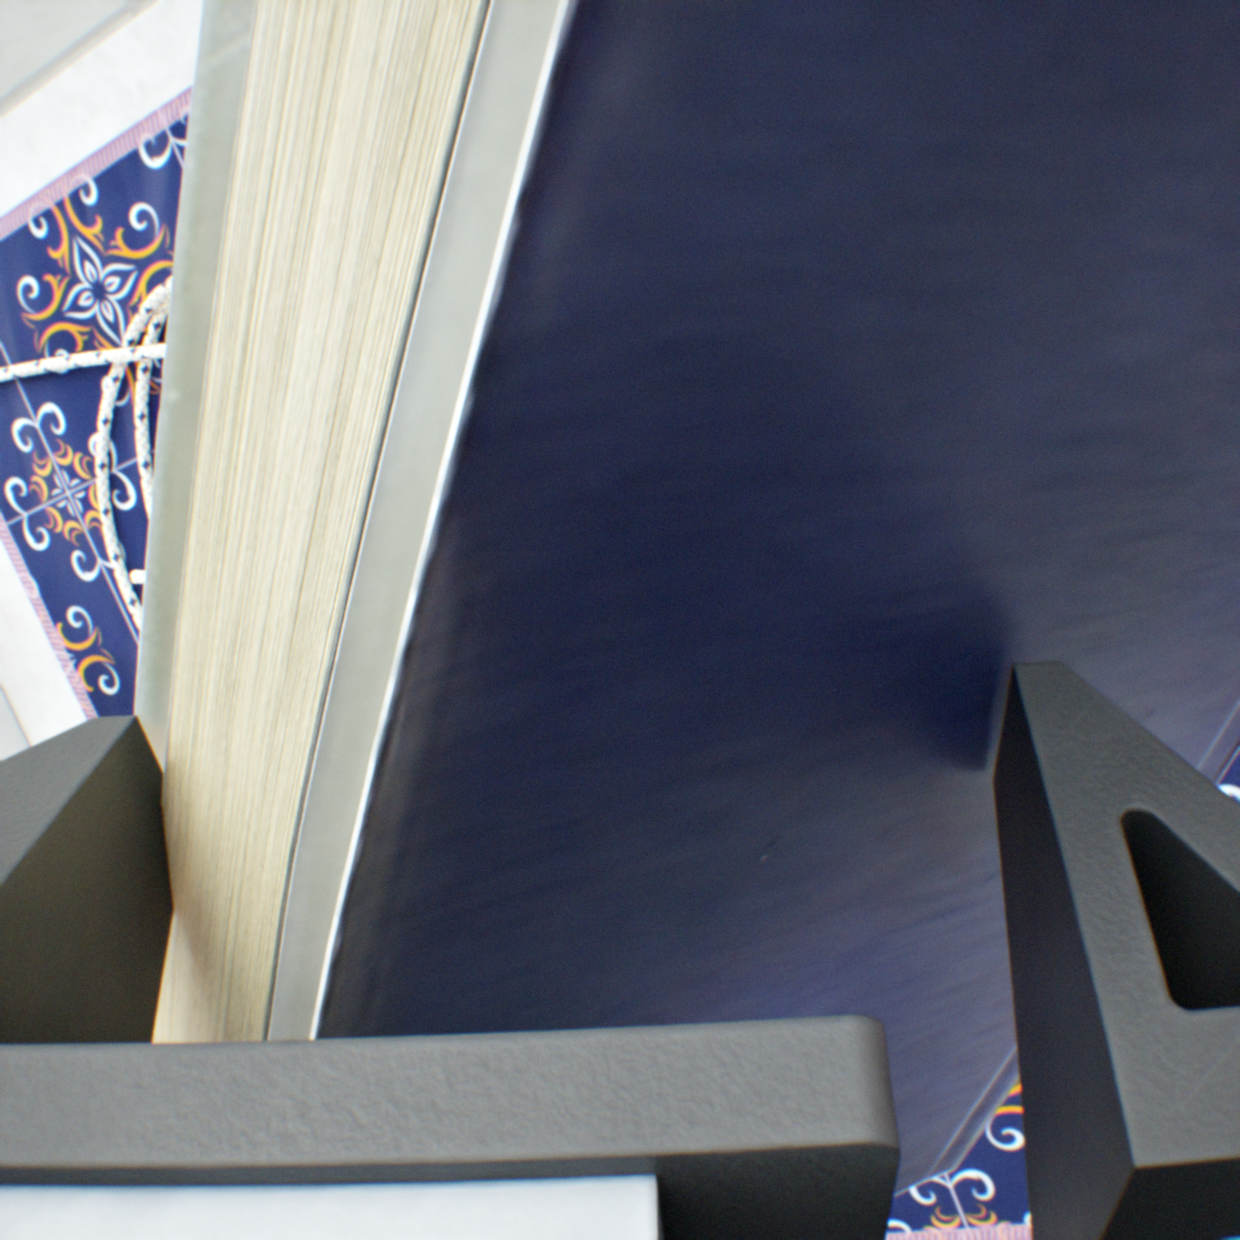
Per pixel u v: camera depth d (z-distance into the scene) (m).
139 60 0.328
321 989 0.105
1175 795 0.117
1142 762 0.120
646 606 0.100
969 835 0.147
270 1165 0.075
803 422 0.096
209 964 0.130
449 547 0.084
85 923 0.117
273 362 0.099
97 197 0.345
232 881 0.121
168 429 0.126
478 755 0.100
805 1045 0.077
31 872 0.108
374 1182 0.077
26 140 0.350
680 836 0.120
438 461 0.087
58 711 0.414
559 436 0.085
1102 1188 0.105
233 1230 0.075
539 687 0.099
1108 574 0.128
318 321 0.091
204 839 0.126
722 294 0.085
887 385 0.097
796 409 0.094
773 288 0.087
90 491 0.378
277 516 0.101
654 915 0.126
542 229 0.073
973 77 0.084
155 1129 0.077
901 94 0.082
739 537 0.100
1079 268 0.099
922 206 0.088
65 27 1.086
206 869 0.127
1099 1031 0.105
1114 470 0.118
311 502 0.095
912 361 0.097
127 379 0.359
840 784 0.128
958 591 0.118
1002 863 0.137
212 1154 0.076
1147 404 0.114
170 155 0.332
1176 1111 0.098
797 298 0.088
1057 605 0.127
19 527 0.394
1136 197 0.098
